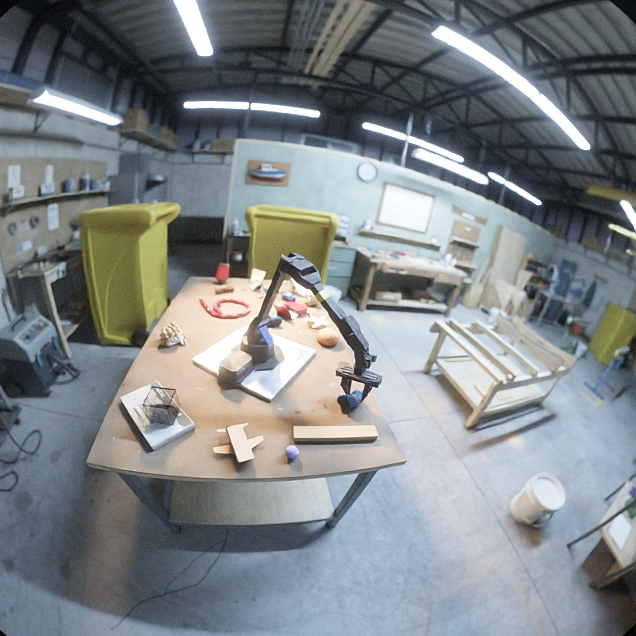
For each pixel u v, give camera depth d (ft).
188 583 2.135
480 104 9.899
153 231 6.543
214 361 3.036
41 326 4.123
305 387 2.970
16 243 3.994
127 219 5.057
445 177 20.699
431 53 6.432
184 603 1.811
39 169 4.018
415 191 11.525
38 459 2.829
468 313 14.208
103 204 8.506
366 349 2.505
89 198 7.319
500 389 5.030
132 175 8.583
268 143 9.350
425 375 7.919
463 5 2.398
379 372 7.773
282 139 16.863
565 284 16.768
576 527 2.653
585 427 5.733
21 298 4.593
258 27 5.324
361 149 18.472
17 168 3.096
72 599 1.010
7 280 3.900
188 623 1.525
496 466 4.708
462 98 9.875
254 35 5.903
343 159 10.274
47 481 2.572
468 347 5.994
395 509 3.846
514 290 14.115
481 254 14.193
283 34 5.774
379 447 2.302
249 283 5.522
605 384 8.559
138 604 1.515
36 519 1.825
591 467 4.134
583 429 5.653
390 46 6.685
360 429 2.412
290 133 16.917
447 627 1.614
